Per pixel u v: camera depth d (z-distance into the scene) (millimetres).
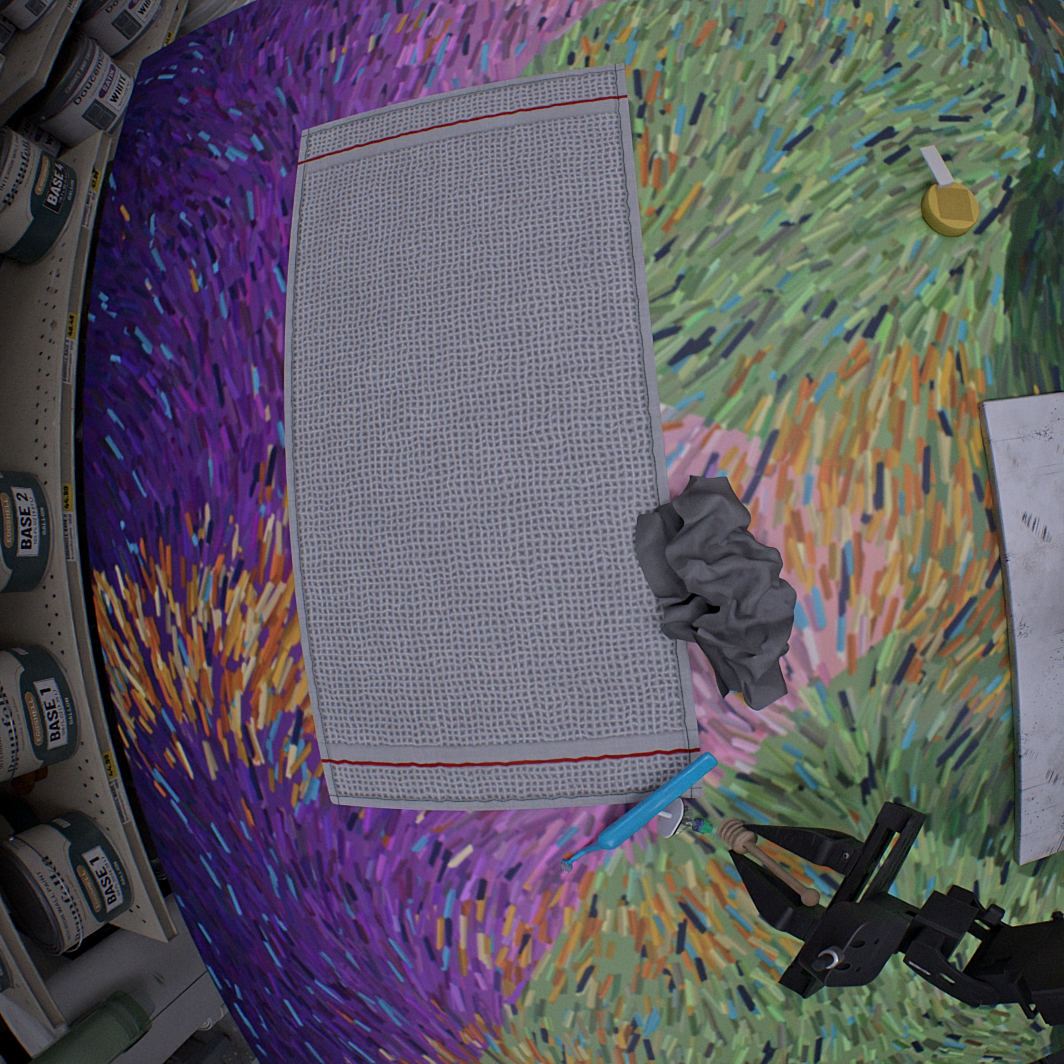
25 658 590
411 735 539
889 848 538
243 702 542
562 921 534
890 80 570
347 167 563
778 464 553
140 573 548
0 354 672
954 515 551
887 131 567
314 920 532
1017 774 533
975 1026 526
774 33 573
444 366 553
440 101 566
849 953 310
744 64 570
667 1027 528
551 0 575
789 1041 527
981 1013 527
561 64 570
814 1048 526
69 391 694
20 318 675
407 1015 527
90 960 582
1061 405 542
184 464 553
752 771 541
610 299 556
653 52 571
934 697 544
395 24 575
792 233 562
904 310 559
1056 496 538
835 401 555
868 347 557
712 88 569
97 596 546
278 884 533
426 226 559
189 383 556
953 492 552
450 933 533
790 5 575
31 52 483
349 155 563
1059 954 296
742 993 530
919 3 576
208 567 548
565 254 558
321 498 548
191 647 545
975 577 549
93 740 647
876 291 560
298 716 542
